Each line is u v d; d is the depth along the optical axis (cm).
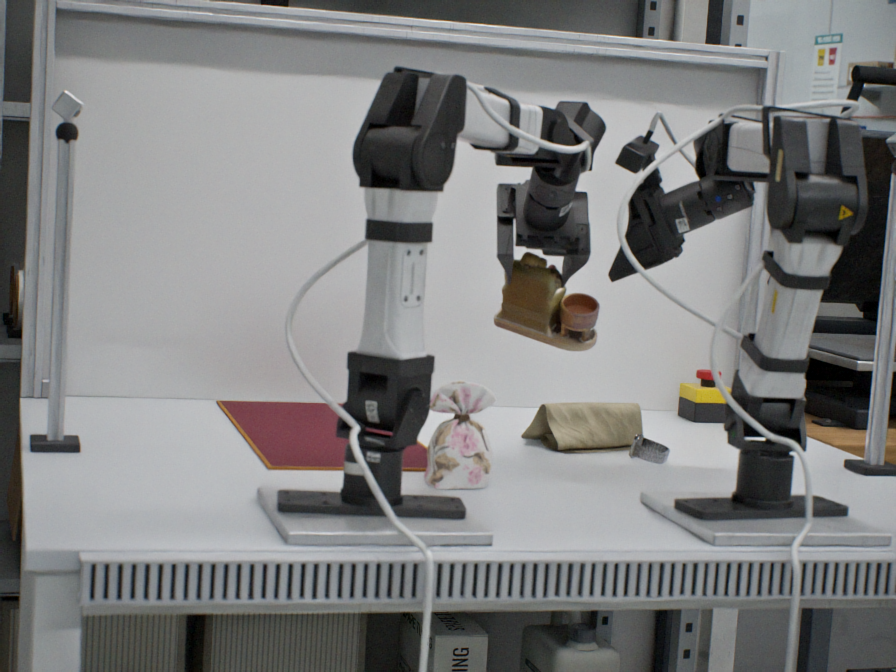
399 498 173.8
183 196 246.0
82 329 244.6
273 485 191.0
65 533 161.9
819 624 284.0
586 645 299.0
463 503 176.8
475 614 333.1
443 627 301.1
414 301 173.7
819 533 178.2
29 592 241.9
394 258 171.2
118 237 244.3
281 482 193.0
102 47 240.3
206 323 249.3
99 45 240.1
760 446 184.7
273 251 250.5
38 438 204.0
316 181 250.9
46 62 235.7
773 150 176.6
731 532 175.8
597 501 194.1
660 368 269.3
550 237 203.7
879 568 175.8
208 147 246.0
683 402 263.9
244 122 246.9
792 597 169.8
